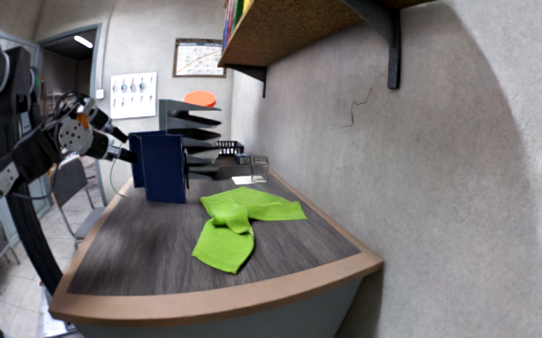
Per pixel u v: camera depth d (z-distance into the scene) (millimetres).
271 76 985
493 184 193
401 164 366
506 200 171
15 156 141
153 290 279
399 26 296
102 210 990
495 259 179
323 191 638
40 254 265
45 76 2018
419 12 246
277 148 970
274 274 361
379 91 395
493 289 170
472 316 192
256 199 676
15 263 614
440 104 268
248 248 423
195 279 324
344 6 322
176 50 1665
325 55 557
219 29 1749
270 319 353
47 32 831
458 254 246
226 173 928
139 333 249
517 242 146
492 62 156
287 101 834
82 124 265
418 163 328
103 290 241
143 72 1616
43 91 2071
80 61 3209
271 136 1035
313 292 336
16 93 150
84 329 200
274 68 941
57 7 751
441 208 285
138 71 1589
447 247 268
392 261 388
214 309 271
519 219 148
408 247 351
